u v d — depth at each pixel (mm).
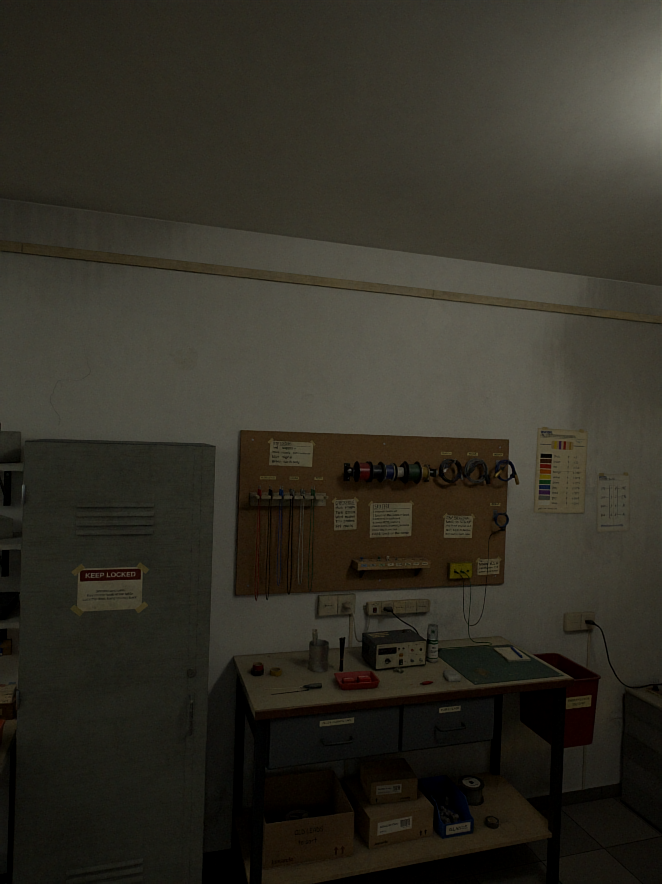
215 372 2537
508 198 2128
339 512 2691
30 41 1349
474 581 2901
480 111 1573
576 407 3073
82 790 1986
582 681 2612
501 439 2928
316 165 1919
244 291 2565
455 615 2895
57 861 1968
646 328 3193
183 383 2499
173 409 2490
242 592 2572
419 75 1426
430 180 2002
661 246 2581
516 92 1482
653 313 3204
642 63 1354
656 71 1381
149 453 2025
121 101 1583
